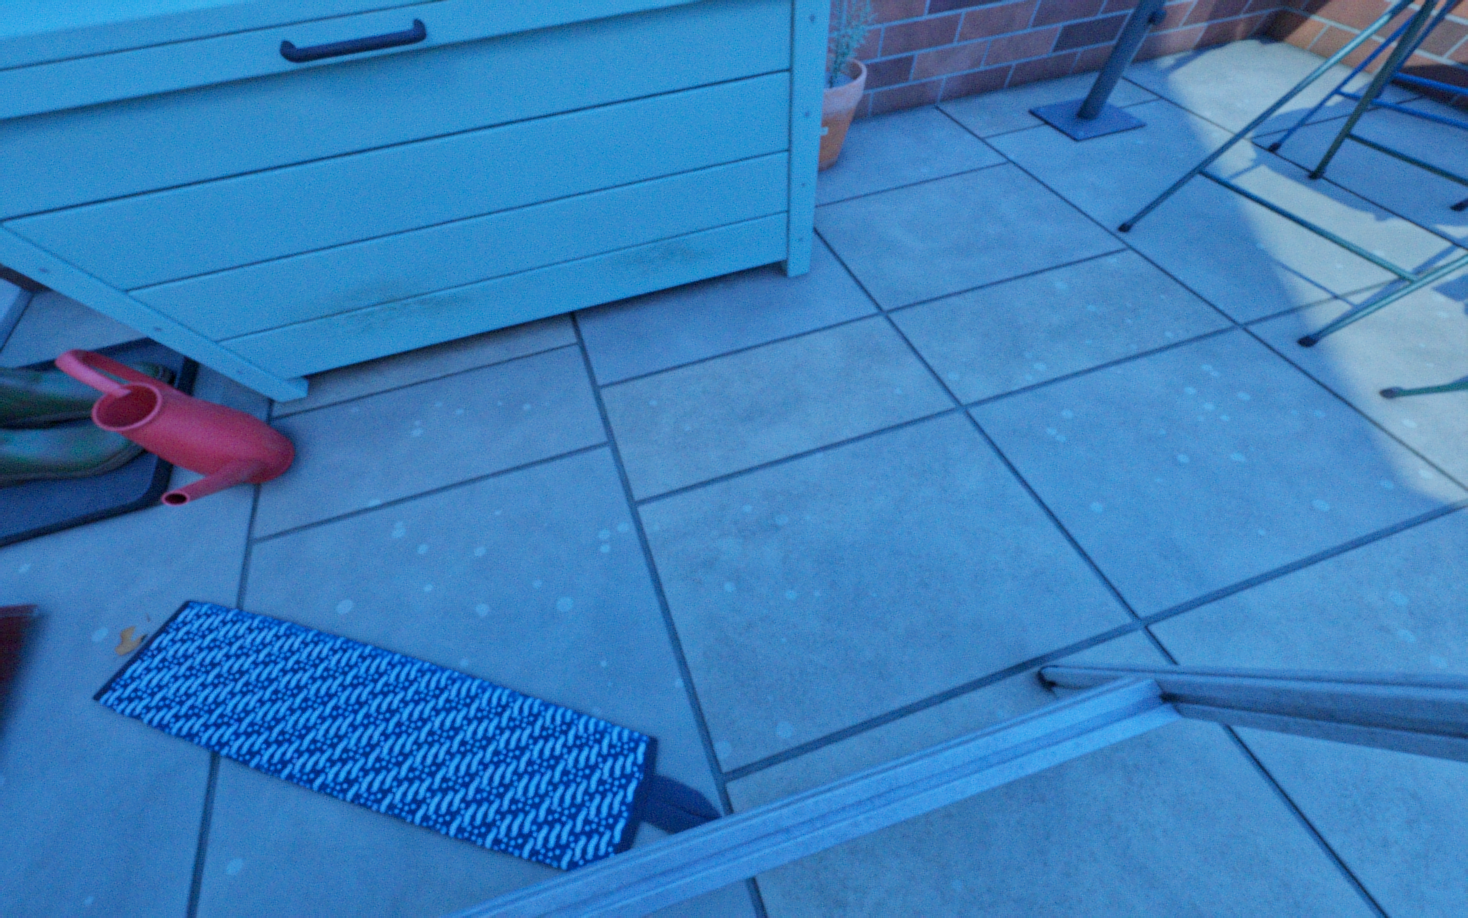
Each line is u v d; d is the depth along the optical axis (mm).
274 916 512
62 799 577
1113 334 890
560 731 584
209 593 705
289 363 829
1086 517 705
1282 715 312
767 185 806
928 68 1280
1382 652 595
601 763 565
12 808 574
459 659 641
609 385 887
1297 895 484
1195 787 534
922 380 853
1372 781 529
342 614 680
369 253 702
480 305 843
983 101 1376
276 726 601
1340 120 1237
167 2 441
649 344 930
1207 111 1290
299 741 591
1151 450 759
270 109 528
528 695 614
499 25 508
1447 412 770
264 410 887
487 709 601
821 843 359
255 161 565
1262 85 1350
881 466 765
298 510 771
